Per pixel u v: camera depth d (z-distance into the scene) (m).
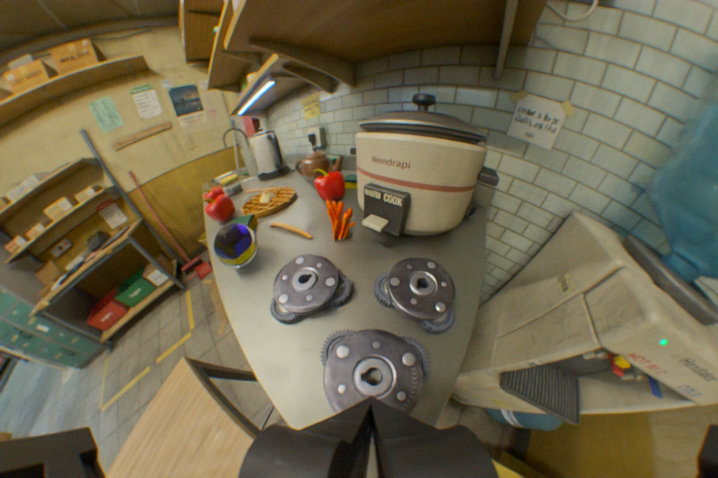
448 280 0.162
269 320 0.158
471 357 0.347
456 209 0.198
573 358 0.131
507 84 0.153
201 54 0.516
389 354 0.111
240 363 0.701
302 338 0.144
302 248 0.252
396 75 0.280
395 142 0.155
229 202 0.340
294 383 0.109
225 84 0.632
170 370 0.550
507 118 0.194
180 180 1.052
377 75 0.306
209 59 0.614
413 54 0.220
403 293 0.156
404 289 0.159
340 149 0.575
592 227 0.114
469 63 0.171
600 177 0.104
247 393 0.576
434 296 0.149
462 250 0.228
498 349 0.255
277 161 0.603
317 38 0.173
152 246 0.996
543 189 0.212
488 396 0.292
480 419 0.415
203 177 1.244
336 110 0.465
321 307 0.155
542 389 0.145
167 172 0.911
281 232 0.291
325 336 0.146
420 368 0.099
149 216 0.897
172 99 0.633
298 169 0.512
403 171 0.174
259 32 0.120
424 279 0.168
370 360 0.108
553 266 0.193
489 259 0.409
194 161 1.091
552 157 0.167
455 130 0.135
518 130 0.191
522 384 0.170
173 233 1.170
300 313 0.150
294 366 0.122
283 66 0.264
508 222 0.314
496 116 0.208
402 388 0.090
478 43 0.132
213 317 0.919
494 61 0.139
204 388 0.154
